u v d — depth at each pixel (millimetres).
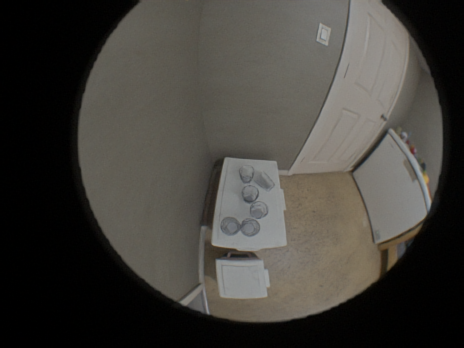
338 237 581
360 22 173
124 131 116
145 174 189
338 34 291
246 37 352
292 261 463
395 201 375
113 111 72
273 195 573
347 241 520
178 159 389
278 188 616
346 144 851
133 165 145
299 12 247
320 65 434
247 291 156
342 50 346
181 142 411
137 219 104
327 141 813
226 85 510
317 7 203
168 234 212
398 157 486
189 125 473
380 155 750
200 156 644
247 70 465
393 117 604
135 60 88
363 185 924
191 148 514
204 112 607
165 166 295
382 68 332
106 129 57
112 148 77
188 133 471
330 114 638
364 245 402
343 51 343
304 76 484
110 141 71
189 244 328
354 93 518
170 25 128
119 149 100
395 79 338
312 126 705
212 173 901
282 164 990
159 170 259
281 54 412
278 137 764
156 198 218
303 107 609
